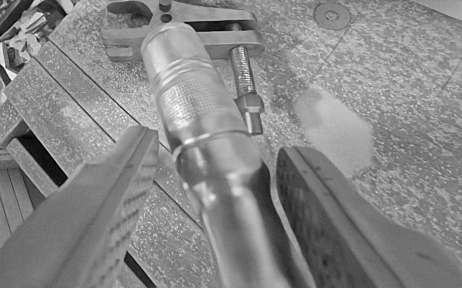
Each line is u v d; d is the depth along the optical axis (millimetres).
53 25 1028
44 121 335
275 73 247
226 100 81
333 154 204
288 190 61
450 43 195
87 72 336
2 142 367
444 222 161
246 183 62
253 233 55
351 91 214
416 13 212
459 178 166
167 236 233
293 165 61
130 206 53
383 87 205
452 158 171
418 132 185
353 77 217
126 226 51
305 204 52
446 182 168
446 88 186
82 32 361
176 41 101
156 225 241
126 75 313
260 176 63
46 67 365
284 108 233
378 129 197
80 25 367
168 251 228
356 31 229
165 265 225
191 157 72
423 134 183
